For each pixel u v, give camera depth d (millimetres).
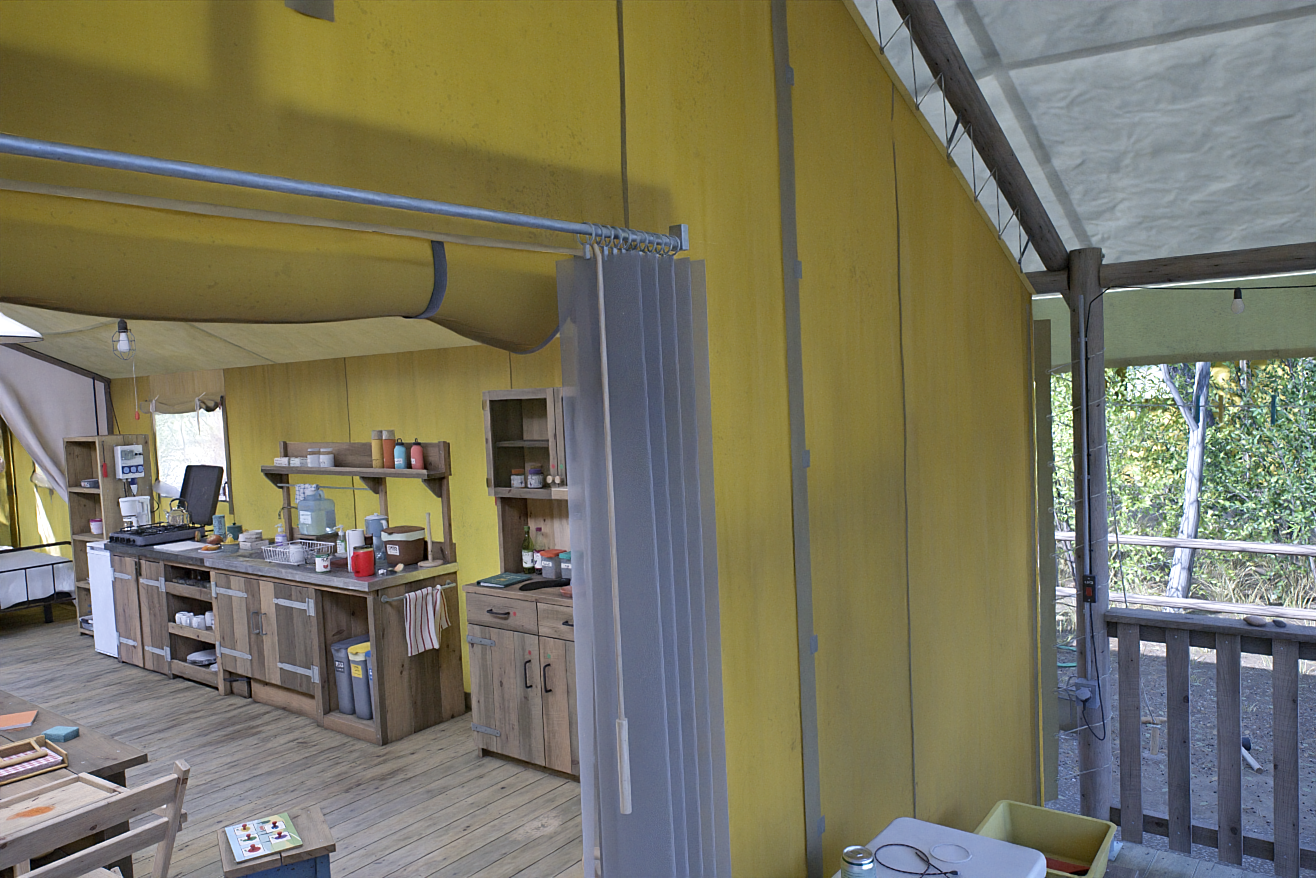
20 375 7629
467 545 5484
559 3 1518
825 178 2249
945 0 2540
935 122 3011
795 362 2125
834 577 2283
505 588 4636
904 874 1960
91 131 989
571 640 4337
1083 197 3242
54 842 2220
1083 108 2822
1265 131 2744
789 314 2105
